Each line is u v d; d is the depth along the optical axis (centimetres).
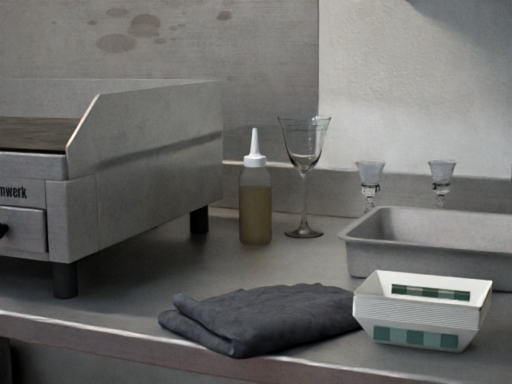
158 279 124.9
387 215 145.0
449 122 159.0
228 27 173.7
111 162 119.5
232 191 175.8
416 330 93.8
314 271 128.7
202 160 147.1
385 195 162.7
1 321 110.1
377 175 146.8
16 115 172.0
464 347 92.9
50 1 190.2
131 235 126.0
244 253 139.8
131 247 144.2
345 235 124.5
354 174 164.5
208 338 96.3
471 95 156.5
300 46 168.2
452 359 92.2
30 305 112.2
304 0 166.2
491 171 157.4
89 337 104.4
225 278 125.3
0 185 113.7
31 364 211.8
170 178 136.5
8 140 130.1
